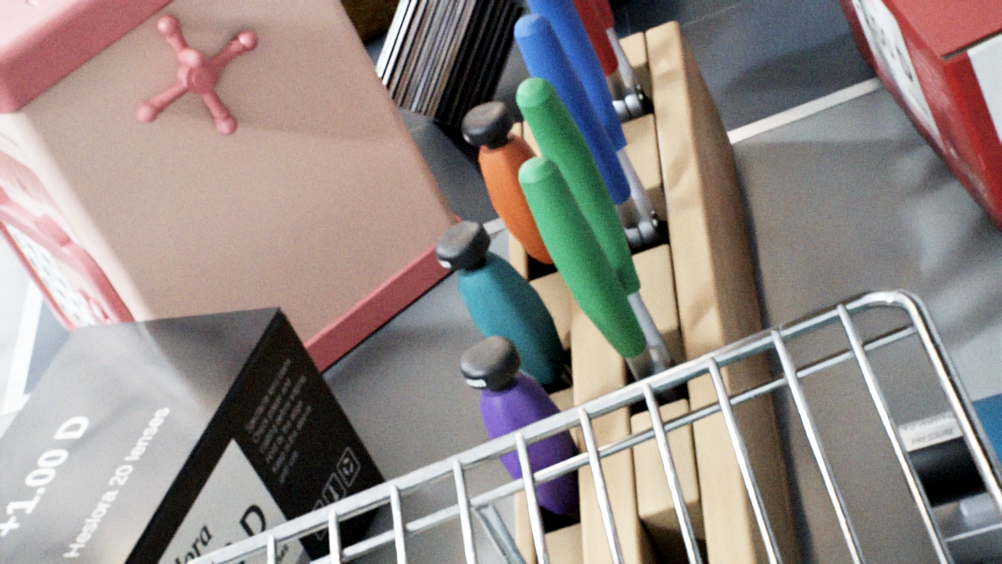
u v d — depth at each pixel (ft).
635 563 2.108
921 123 2.716
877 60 2.822
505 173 2.556
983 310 2.494
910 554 2.257
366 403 2.813
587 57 2.478
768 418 2.416
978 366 2.428
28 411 2.553
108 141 2.658
